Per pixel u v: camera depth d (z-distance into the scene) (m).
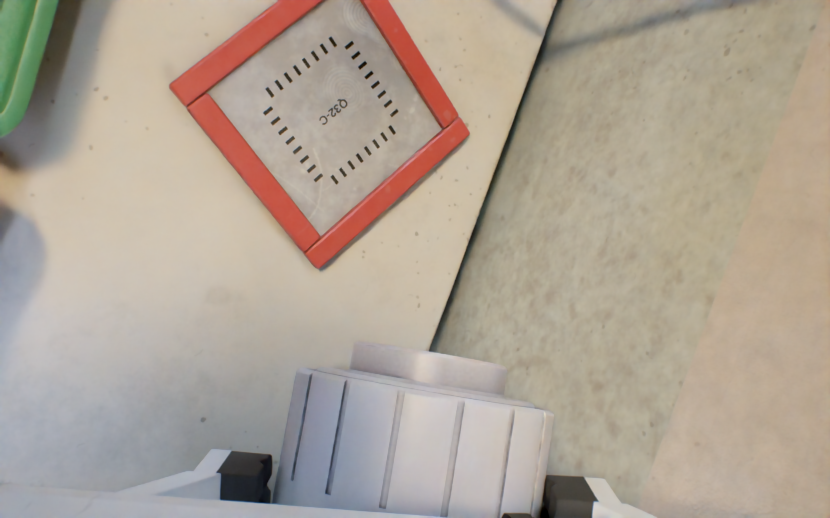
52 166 0.230
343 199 0.274
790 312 0.189
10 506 0.117
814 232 0.190
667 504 0.203
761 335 0.194
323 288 0.280
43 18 0.203
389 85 0.274
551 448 0.247
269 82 0.254
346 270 0.283
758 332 0.195
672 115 0.246
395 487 0.148
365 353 0.173
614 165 0.263
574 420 0.242
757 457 0.185
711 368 0.204
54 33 0.224
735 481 0.188
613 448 0.225
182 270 0.254
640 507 0.210
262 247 0.266
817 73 0.204
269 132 0.257
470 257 0.325
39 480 0.245
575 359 0.250
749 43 0.227
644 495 0.210
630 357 0.230
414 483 0.148
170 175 0.247
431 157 0.285
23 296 0.233
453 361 0.165
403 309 0.297
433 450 0.149
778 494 0.178
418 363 0.165
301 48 0.256
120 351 0.250
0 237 0.227
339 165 0.271
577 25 0.308
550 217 0.285
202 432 0.268
